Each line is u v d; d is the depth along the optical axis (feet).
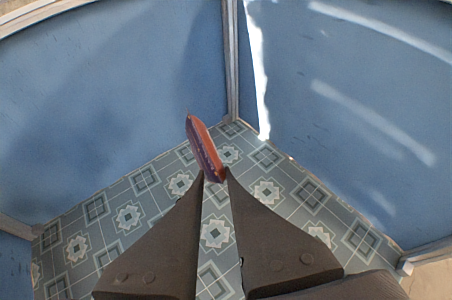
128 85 1.705
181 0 1.485
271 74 1.912
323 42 1.252
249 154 2.472
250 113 2.692
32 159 1.400
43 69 1.110
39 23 0.916
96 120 1.686
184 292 0.165
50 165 1.561
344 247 1.523
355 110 1.313
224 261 1.577
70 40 1.132
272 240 0.206
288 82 1.780
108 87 1.573
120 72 1.572
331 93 1.429
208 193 2.109
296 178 2.149
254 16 1.655
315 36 1.268
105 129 1.808
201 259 1.602
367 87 1.138
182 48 1.812
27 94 1.109
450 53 0.595
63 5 0.877
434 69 0.704
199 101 2.453
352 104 1.313
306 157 2.109
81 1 0.936
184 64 1.947
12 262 1.245
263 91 2.173
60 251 1.617
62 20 1.009
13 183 1.342
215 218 1.891
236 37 1.983
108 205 2.049
